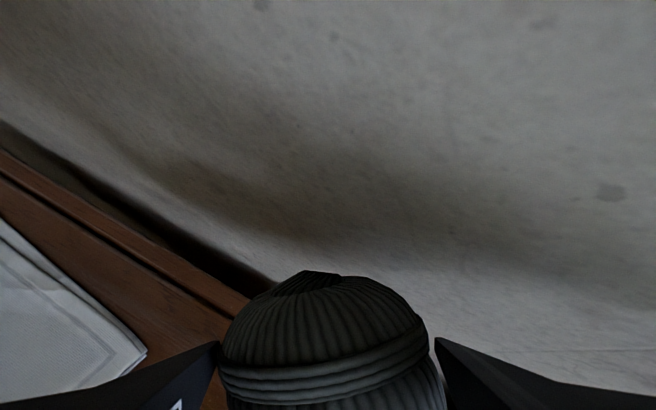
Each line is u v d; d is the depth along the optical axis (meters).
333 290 0.110
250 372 0.098
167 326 0.234
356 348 0.097
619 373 0.109
